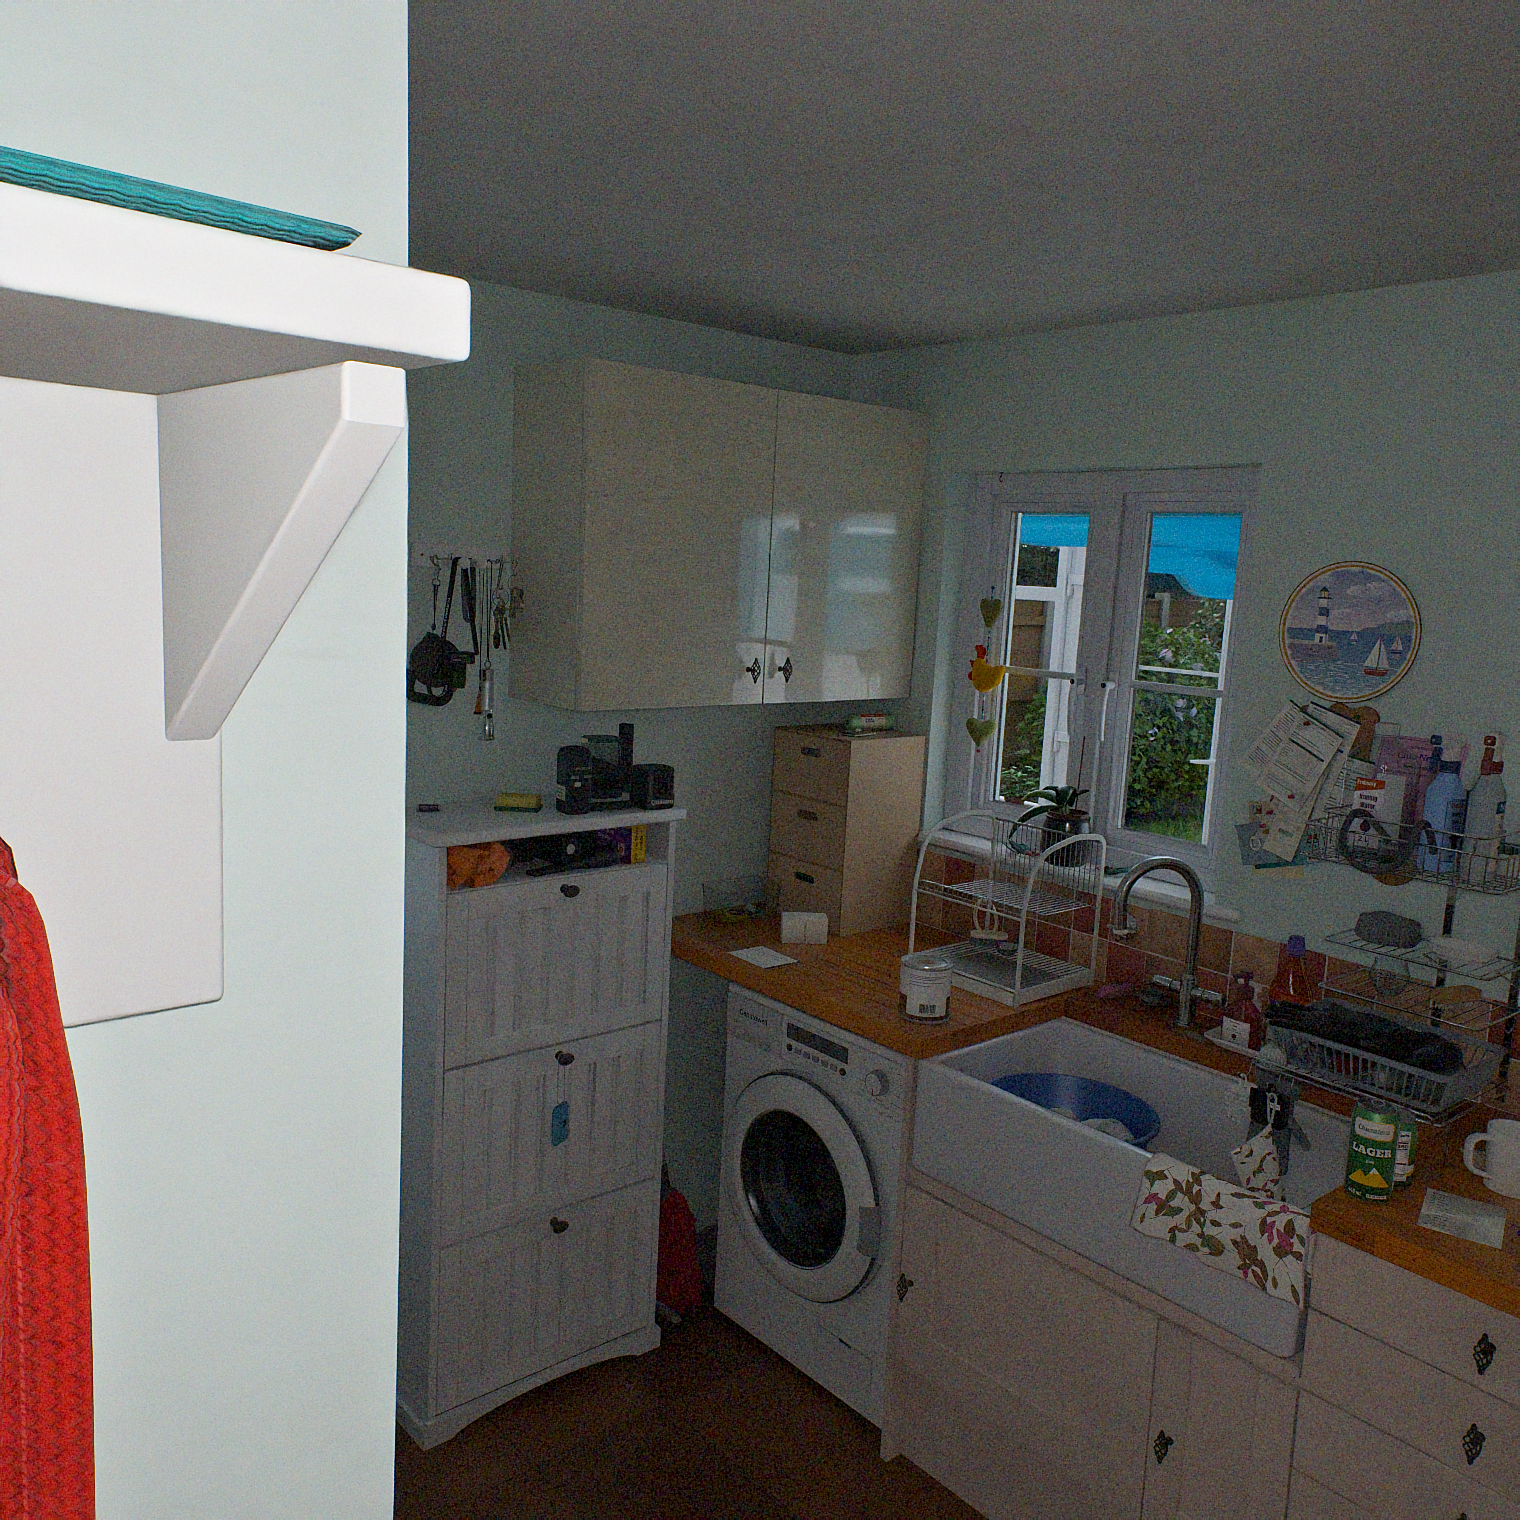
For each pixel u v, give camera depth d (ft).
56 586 1.454
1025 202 6.594
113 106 1.479
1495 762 7.424
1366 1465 6.542
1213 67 4.802
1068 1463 7.917
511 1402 9.525
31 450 1.421
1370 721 8.296
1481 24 4.385
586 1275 9.760
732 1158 10.174
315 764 1.734
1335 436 8.391
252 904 1.707
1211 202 6.469
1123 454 9.546
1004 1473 8.486
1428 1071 7.252
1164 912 9.498
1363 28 4.438
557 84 5.278
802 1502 8.674
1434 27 4.416
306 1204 1.820
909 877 11.235
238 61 1.554
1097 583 10.062
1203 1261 7.014
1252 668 8.897
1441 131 5.385
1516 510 7.642
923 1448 9.018
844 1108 9.464
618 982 9.531
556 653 9.240
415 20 4.731
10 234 0.869
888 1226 9.156
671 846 9.646
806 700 10.453
